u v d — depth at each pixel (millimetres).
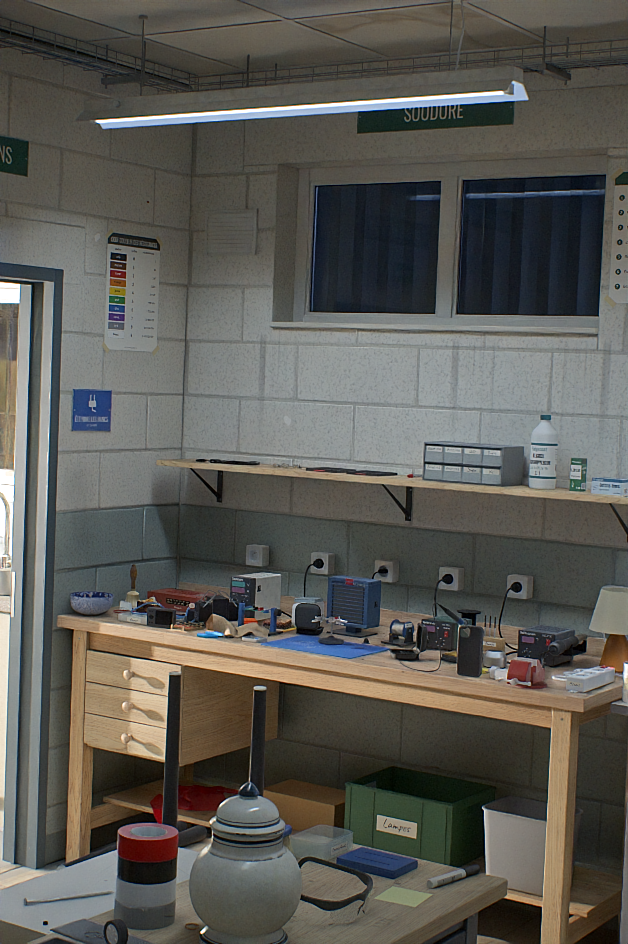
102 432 5695
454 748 5462
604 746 5154
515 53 5263
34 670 5522
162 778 6125
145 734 5358
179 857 2942
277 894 2349
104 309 5660
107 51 5508
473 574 5407
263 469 5582
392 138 5532
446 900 2658
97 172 5579
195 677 5336
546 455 5081
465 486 5139
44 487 5473
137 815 6012
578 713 4530
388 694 4844
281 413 5825
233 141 5913
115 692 5427
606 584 5134
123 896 2467
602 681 4624
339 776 5732
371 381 5608
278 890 2350
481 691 4611
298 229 5923
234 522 5963
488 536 5367
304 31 5168
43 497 5476
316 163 5752
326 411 5716
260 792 3044
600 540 5142
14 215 5251
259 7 4850
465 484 5169
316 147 5708
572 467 5059
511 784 5348
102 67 5344
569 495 4937
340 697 5717
